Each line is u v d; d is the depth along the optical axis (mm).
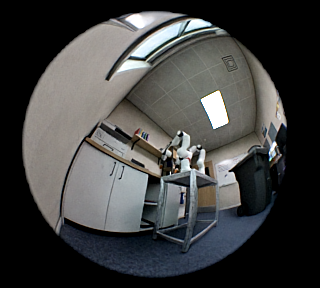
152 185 1350
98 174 581
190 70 1190
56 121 110
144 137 1724
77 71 75
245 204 546
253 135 1740
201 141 2920
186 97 1755
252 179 563
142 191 834
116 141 900
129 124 1779
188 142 1131
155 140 2259
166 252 250
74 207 288
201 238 397
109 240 289
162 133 2648
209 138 2718
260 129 1201
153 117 2406
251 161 670
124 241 360
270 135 614
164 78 1464
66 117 161
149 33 94
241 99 1210
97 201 471
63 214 161
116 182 676
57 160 183
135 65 501
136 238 480
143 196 815
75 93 136
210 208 1891
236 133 2194
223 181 2197
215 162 2847
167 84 1575
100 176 588
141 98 1946
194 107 1926
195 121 2277
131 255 168
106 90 388
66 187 316
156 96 1864
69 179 365
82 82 131
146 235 598
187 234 347
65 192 289
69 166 404
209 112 1916
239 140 2303
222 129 2257
